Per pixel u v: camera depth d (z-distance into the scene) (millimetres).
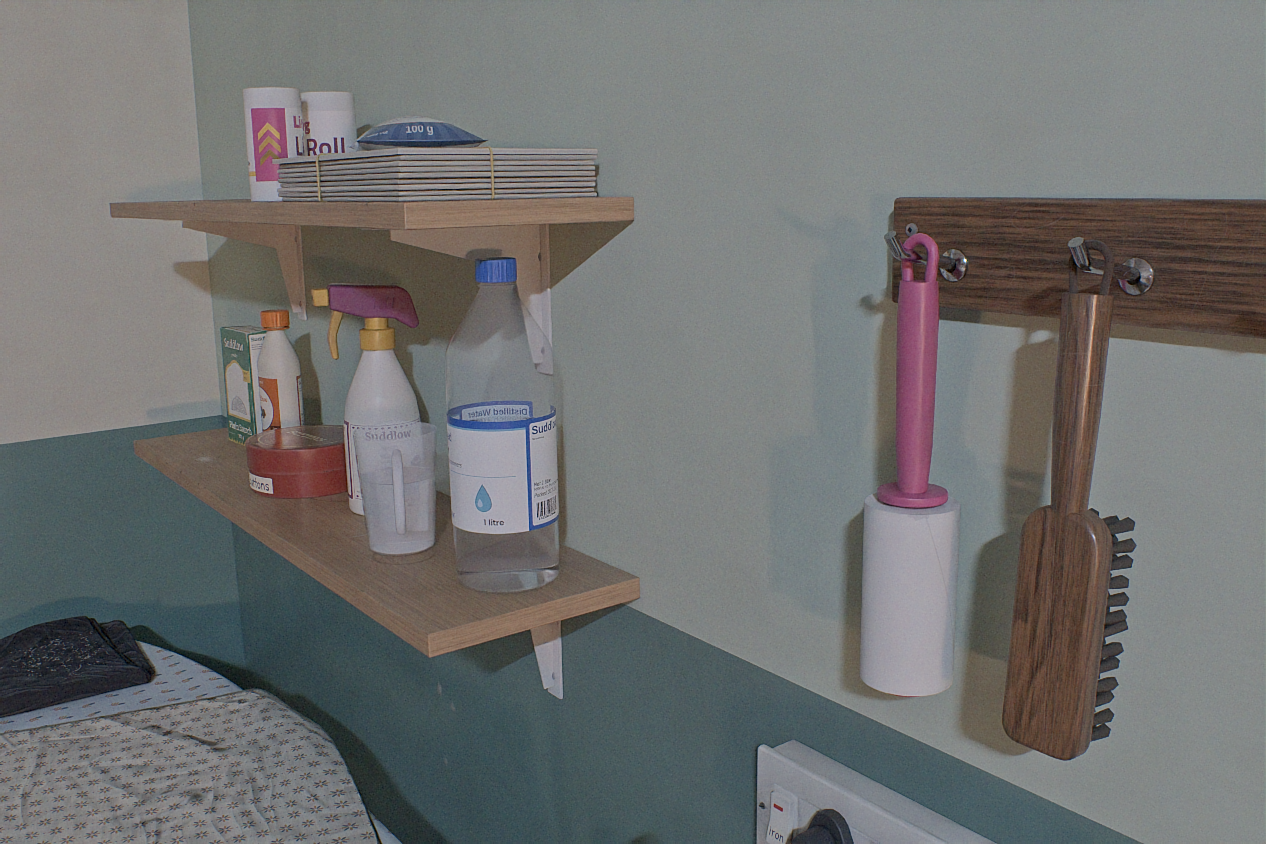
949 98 618
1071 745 521
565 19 892
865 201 675
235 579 1809
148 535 1715
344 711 1500
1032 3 570
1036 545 528
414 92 1109
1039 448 603
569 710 1032
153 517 1715
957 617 662
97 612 1686
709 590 845
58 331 1595
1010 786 647
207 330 1722
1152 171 532
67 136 1562
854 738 744
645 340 866
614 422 913
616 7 839
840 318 704
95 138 1585
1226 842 546
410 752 1340
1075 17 552
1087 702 518
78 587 1664
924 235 586
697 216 798
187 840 1072
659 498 879
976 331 625
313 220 866
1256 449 511
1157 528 555
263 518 1090
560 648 1025
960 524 652
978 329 624
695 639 867
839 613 739
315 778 1179
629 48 833
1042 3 565
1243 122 496
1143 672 571
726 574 826
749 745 832
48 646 1491
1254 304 488
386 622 858
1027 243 574
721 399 805
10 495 1589
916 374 594
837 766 752
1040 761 628
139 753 1242
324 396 1403
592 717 1001
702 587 851
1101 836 603
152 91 1621
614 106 857
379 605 864
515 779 1135
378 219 774
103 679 1382
